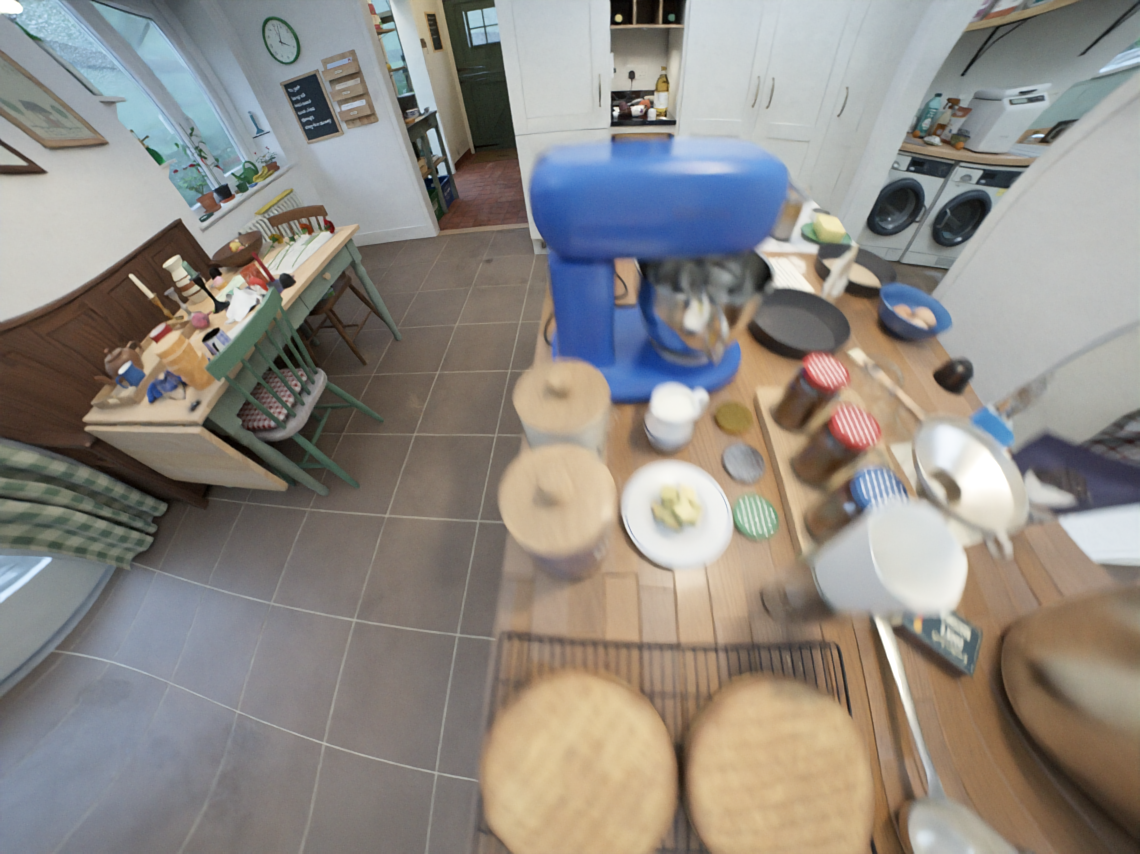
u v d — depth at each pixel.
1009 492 0.274
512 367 1.949
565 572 0.375
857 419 0.371
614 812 0.246
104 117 1.211
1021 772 0.247
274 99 2.050
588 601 0.405
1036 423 1.000
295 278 1.342
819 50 1.405
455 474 1.570
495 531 1.397
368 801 0.864
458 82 4.021
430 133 3.837
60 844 0.822
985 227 1.106
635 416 0.560
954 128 1.683
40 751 0.945
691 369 0.563
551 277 0.455
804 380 0.443
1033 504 0.309
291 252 1.515
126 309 1.357
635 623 0.386
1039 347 0.954
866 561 0.209
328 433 1.780
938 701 0.288
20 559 1.416
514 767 0.273
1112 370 0.802
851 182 1.960
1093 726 0.209
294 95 2.043
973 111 1.610
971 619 0.330
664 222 0.373
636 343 0.610
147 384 1.005
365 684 1.085
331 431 1.785
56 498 1.049
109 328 1.283
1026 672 0.251
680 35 1.535
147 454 1.112
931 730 0.274
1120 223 0.773
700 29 1.425
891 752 0.271
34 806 0.873
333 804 0.851
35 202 1.062
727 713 0.286
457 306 2.356
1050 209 0.891
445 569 1.319
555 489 0.301
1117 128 0.790
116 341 1.319
